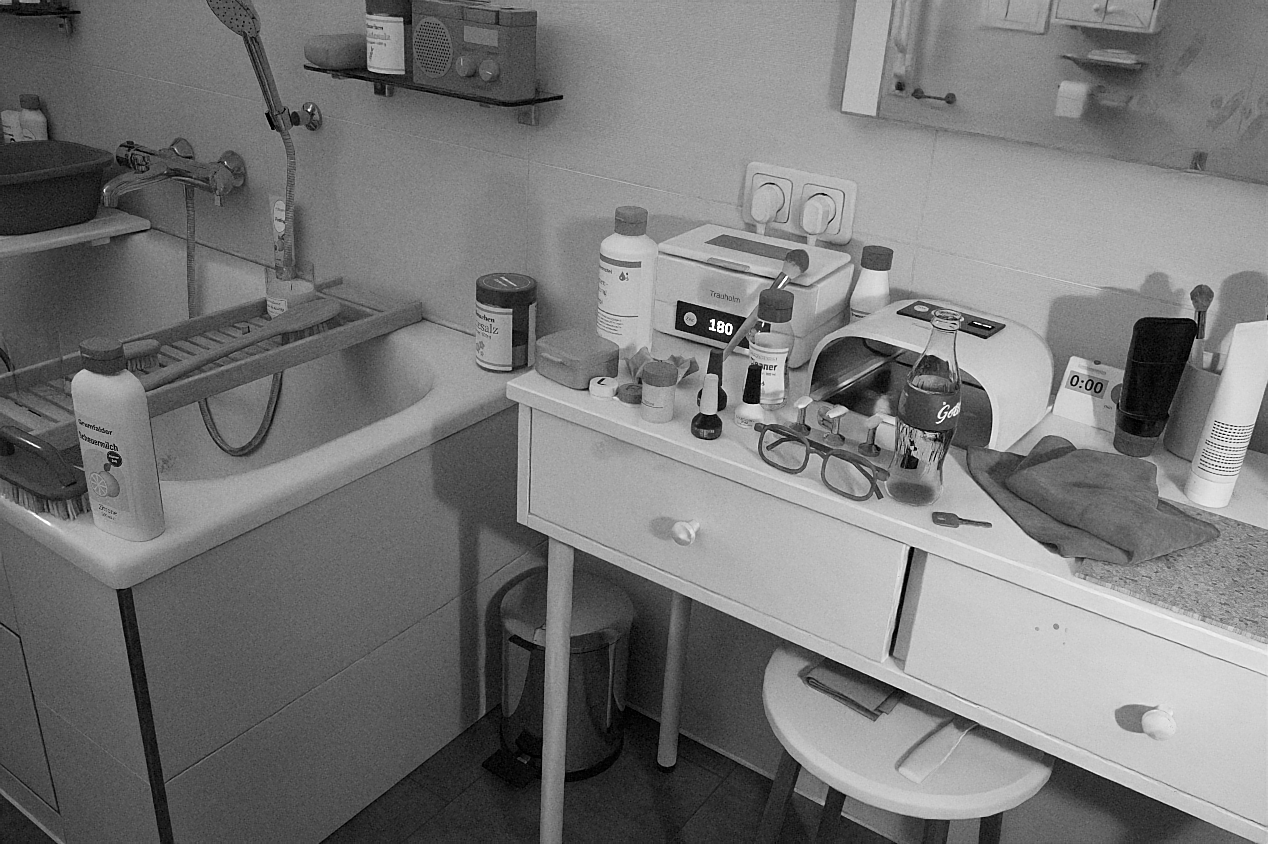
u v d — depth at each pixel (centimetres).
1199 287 105.9
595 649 158.3
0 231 201.7
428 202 174.4
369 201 182.2
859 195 132.4
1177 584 86.7
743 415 108.5
